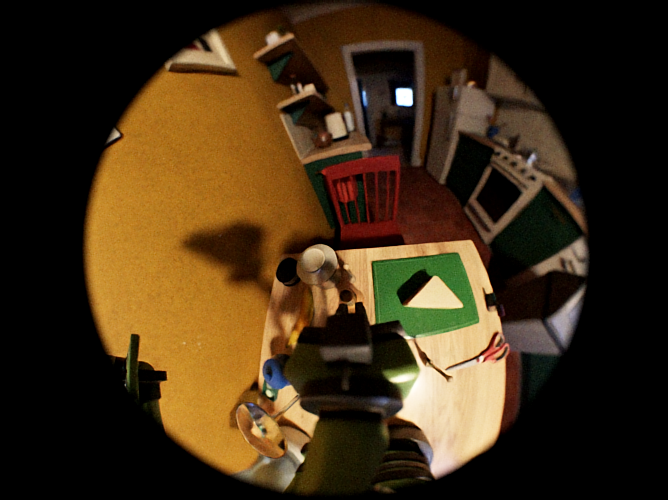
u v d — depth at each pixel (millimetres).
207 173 172
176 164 98
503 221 523
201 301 160
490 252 755
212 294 188
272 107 332
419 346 192
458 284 225
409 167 1890
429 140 1395
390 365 51
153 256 80
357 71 1226
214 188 198
